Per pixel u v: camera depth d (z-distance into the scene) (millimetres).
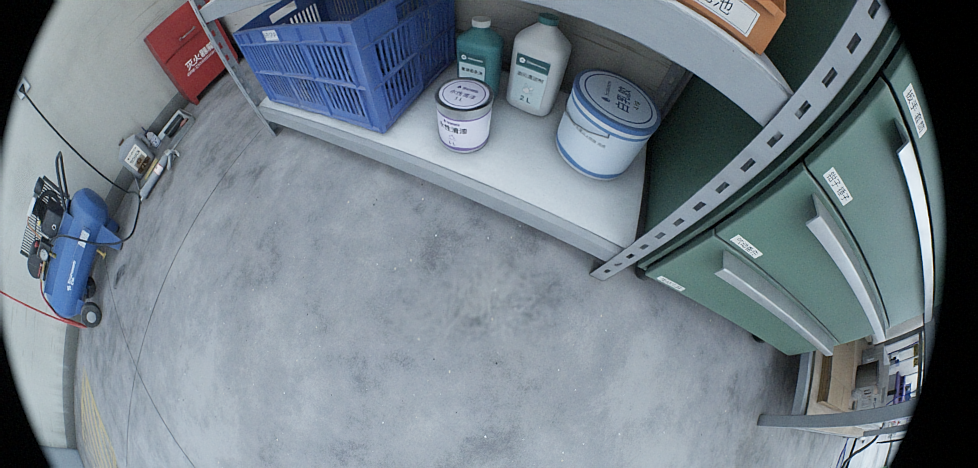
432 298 595
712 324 557
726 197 242
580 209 528
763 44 110
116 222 664
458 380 527
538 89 553
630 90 455
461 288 605
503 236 655
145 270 577
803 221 162
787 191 161
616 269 533
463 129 507
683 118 462
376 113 530
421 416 494
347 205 684
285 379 504
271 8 467
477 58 520
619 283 610
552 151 585
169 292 557
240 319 551
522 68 525
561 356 546
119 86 436
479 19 459
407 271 618
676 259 382
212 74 964
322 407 487
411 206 684
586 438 468
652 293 598
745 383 472
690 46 146
